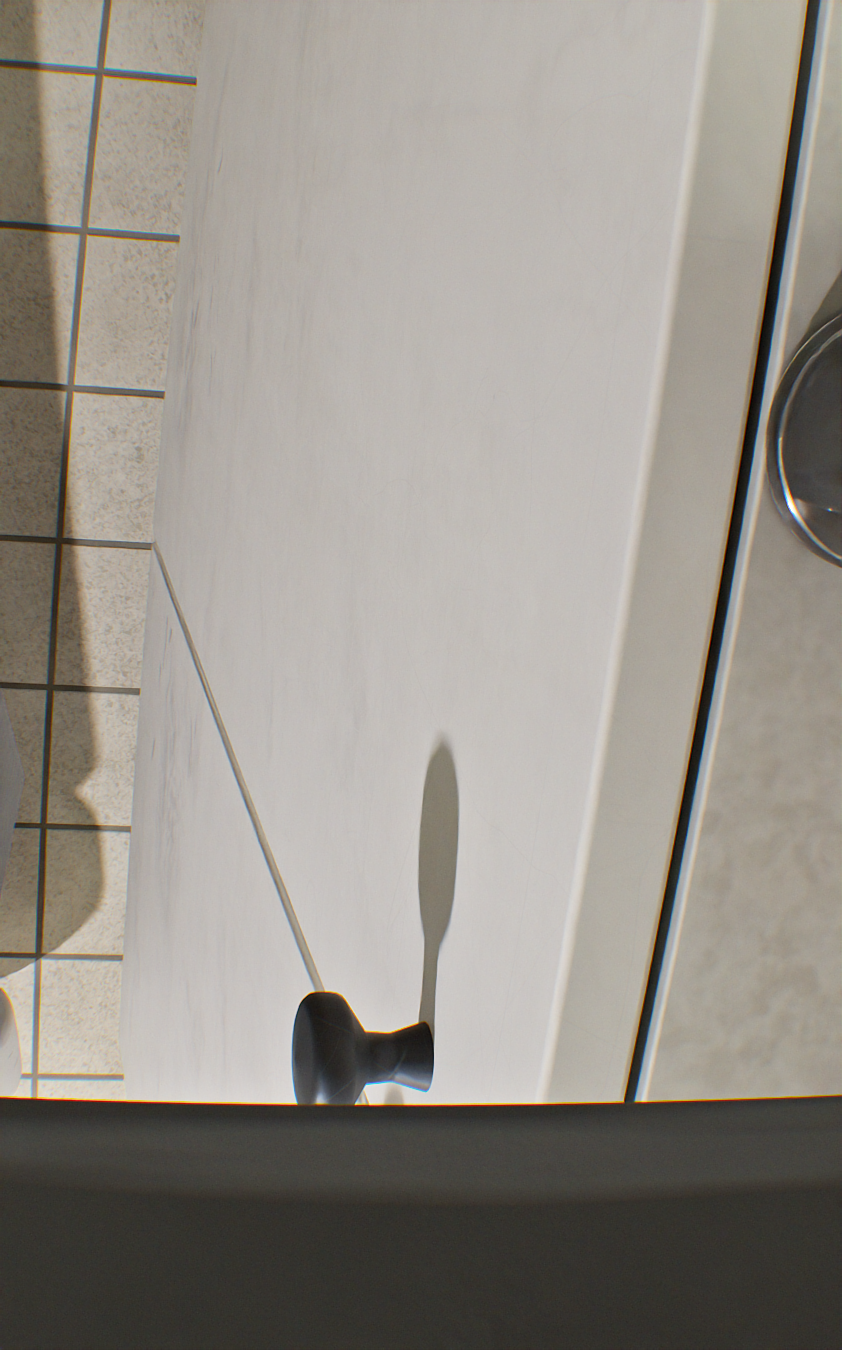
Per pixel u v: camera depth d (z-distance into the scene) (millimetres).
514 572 325
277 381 596
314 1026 355
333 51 529
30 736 1122
